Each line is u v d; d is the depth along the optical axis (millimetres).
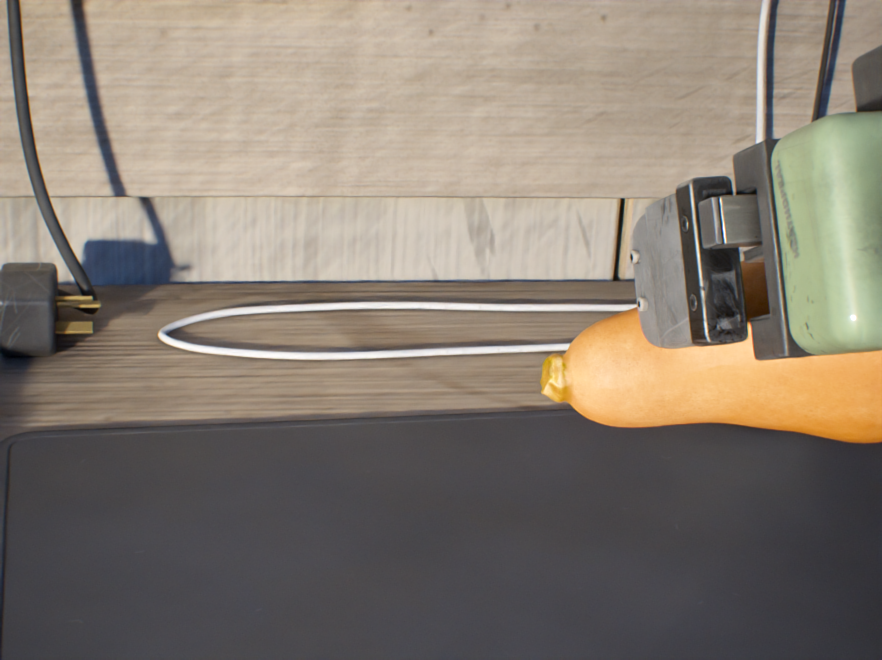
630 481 743
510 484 735
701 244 424
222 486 721
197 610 633
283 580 655
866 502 735
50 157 881
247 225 936
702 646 627
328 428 775
